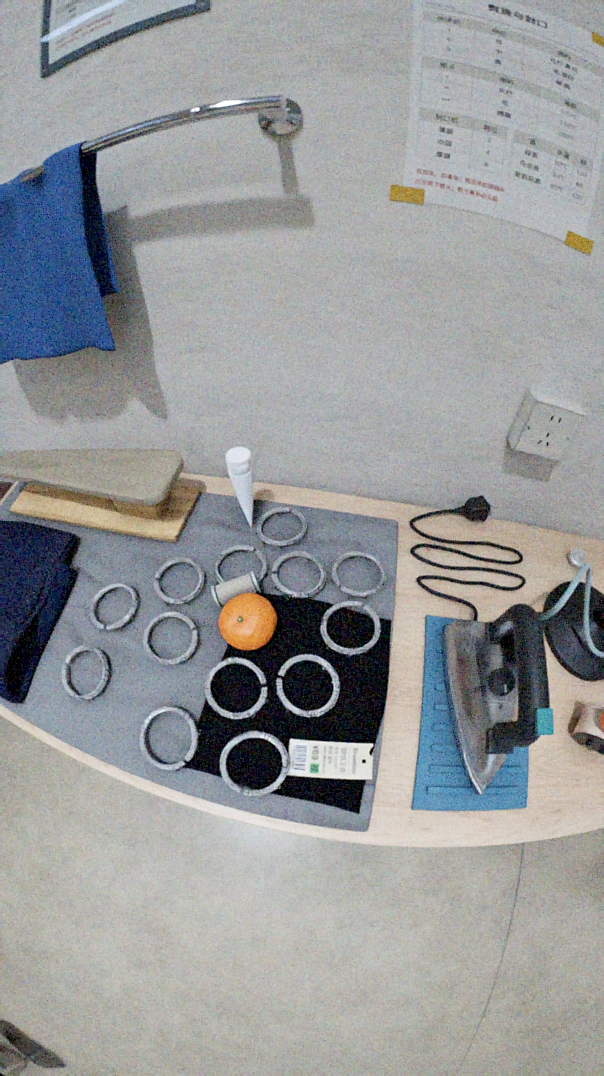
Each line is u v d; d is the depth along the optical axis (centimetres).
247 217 29.4
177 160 23.6
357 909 71.0
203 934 63.0
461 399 43.4
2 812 76.7
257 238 31.5
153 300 38.8
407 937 62.7
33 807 81.7
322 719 36.6
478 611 46.1
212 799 30.7
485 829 28.5
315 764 33.3
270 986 50.9
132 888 70.5
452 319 35.2
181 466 49.2
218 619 44.1
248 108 15.5
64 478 46.9
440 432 48.4
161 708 35.3
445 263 30.1
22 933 44.9
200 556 50.0
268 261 33.7
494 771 28.9
